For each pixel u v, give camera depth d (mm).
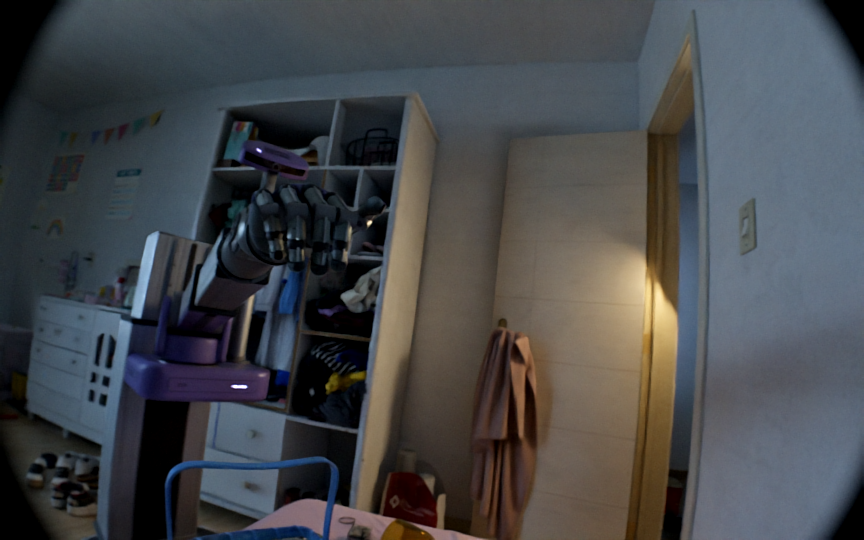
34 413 2485
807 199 657
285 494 1807
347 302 1879
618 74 2292
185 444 1161
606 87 2295
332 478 540
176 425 1145
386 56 2537
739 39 932
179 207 2886
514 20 2114
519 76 2435
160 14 2235
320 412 1819
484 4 2029
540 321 1981
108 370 2277
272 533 541
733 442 864
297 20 2270
